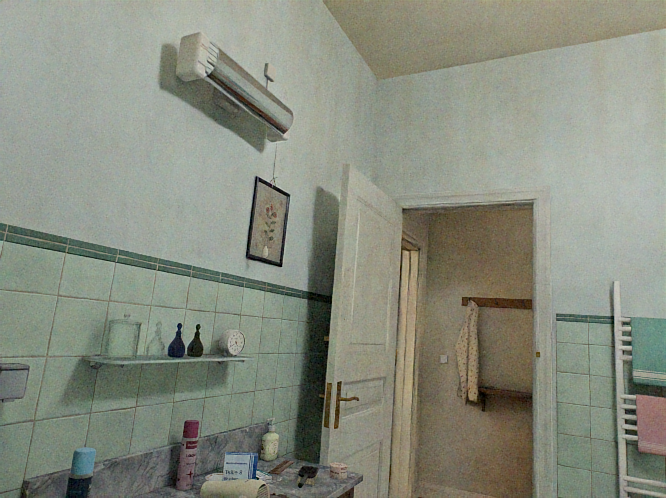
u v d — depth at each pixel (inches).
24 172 43.83
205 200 65.83
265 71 78.79
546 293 97.86
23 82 43.84
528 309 152.08
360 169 115.87
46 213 45.64
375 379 99.83
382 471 102.21
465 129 113.71
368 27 105.83
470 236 165.05
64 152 47.35
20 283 43.10
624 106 99.13
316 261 94.92
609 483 87.27
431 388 160.66
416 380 154.61
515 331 152.50
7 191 42.47
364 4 98.53
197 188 64.43
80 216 48.84
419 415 159.55
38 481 43.48
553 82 106.64
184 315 61.54
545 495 91.09
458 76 117.27
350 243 88.35
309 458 90.83
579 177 100.27
